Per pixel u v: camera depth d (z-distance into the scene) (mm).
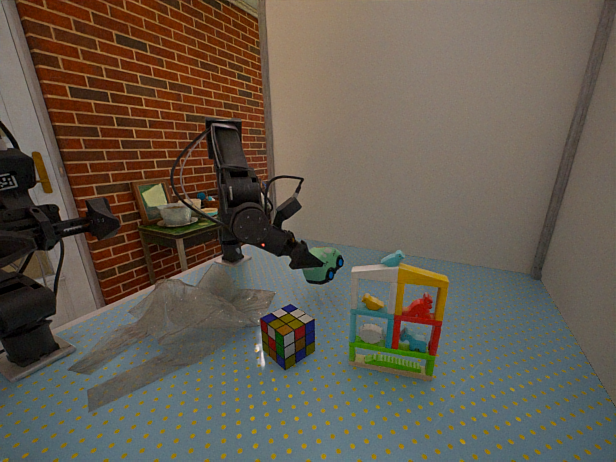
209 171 2500
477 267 877
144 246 2020
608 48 602
